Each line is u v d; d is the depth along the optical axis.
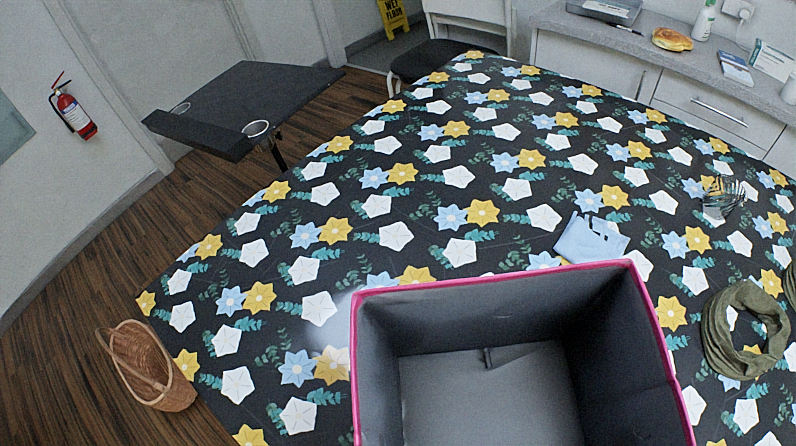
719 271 0.560
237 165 2.087
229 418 0.512
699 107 0.875
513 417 0.467
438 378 0.519
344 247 0.705
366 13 2.694
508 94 0.970
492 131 0.872
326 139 2.121
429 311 0.377
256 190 1.922
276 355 0.580
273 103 0.946
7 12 0.865
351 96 2.399
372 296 0.341
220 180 2.023
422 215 0.732
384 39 2.983
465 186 0.767
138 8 1.456
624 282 0.329
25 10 0.938
